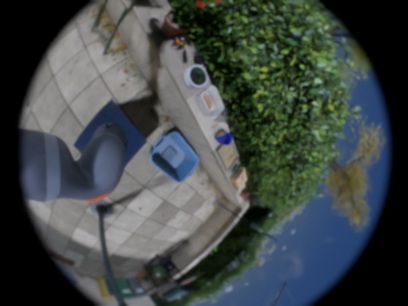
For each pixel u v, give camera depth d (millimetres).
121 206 1018
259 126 1033
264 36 353
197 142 1174
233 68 749
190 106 700
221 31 472
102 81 586
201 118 787
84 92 497
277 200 1536
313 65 289
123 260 1077
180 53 516
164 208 1475
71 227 474
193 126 957
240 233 2177
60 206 403
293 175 1007
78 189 132
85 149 201
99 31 262
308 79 379
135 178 1090
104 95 651
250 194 1714
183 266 1660
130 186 1065
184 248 2019
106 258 360
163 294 831
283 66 486
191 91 666
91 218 725
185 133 1231
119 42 504
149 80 852
